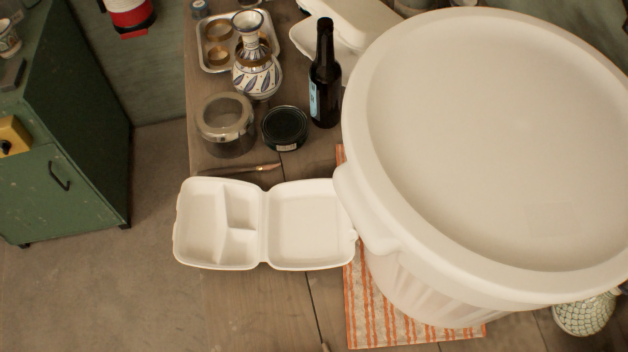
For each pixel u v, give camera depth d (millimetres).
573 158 367
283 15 967
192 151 763
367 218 351
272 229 673
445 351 584
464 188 350
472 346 587
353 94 390
